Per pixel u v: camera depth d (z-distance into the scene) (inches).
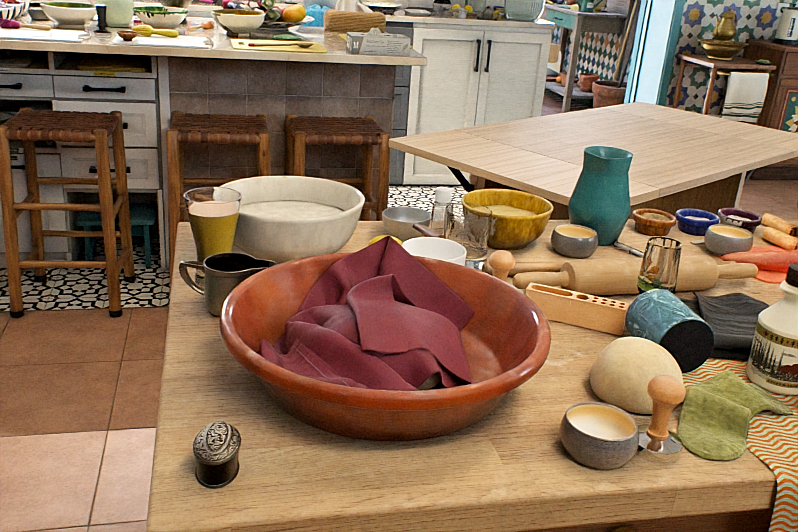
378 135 120.28
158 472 32.61
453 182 190.28
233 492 31.76
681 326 41.82
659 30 213.60
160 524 29.85
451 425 35.41
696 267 52.63
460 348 40.07
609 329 46.95
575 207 60.40
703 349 42.63
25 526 76.91
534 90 186.42
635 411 38.76
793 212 189.46
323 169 133.64
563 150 103.85
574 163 98.00
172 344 42.43
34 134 107.03
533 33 181.43
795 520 35.90
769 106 205.76
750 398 39.79
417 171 187.94
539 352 36.53
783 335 40.47
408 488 32.70
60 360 105.37
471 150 100.65
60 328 113.39
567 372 42.47
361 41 115.62
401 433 34.86
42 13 124.65
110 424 92.91
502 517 32.82
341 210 56.98
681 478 34.60
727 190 120.40
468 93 183.22
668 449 35.47
